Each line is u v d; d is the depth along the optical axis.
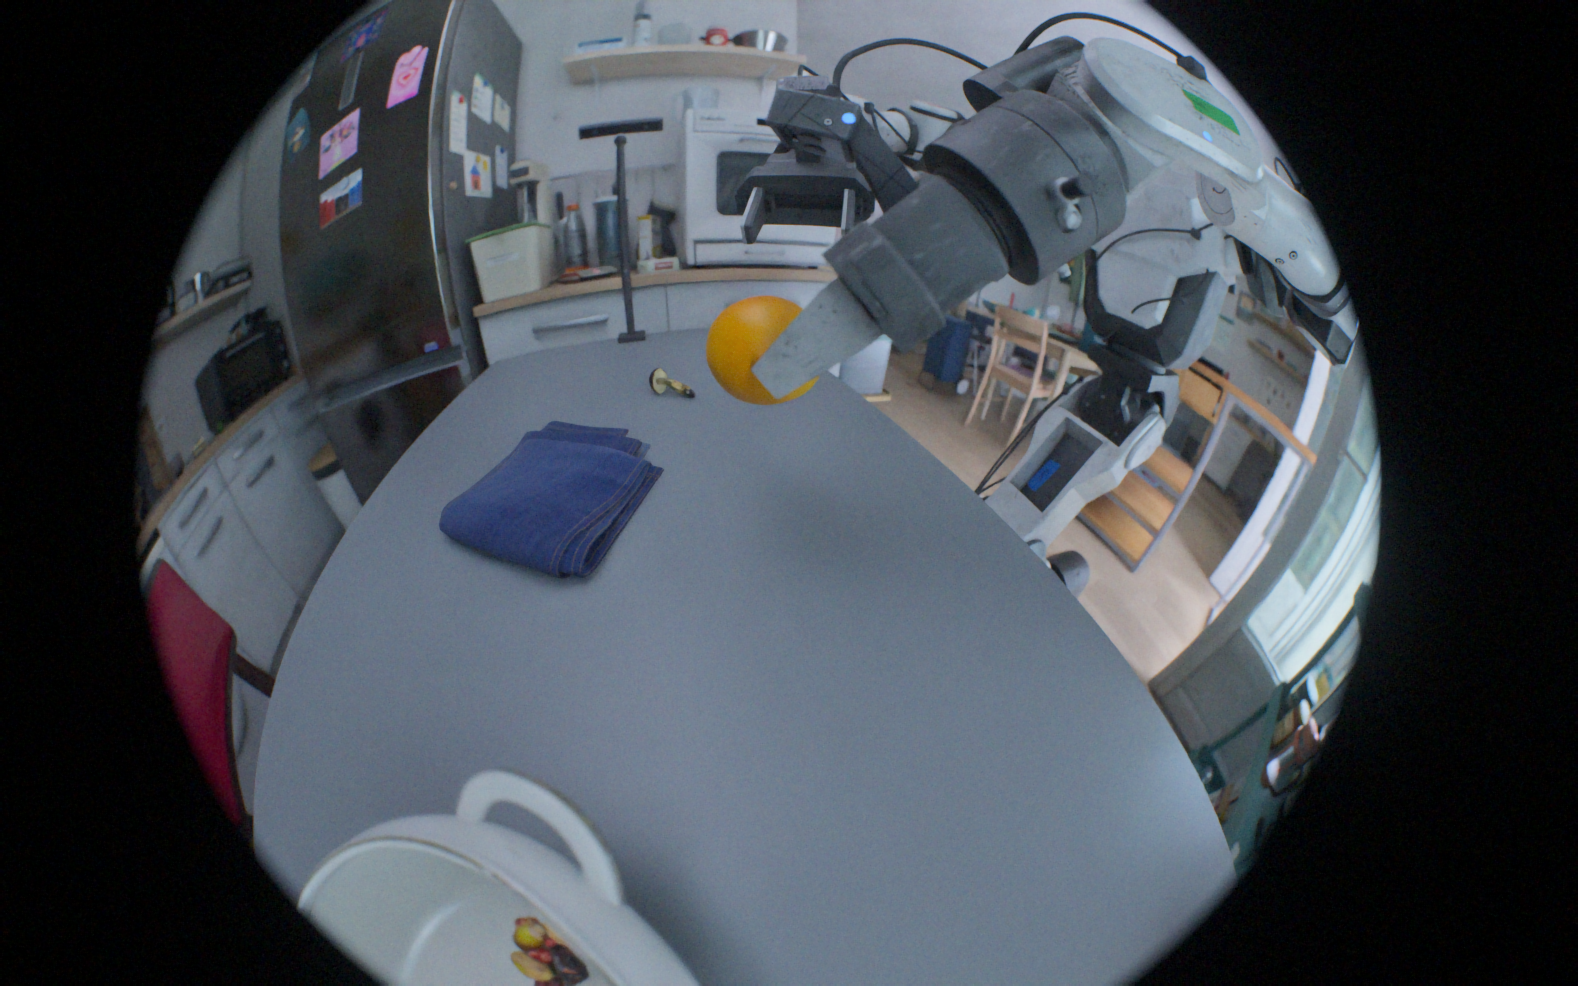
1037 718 0.139
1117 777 0.093
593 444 0.330
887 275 0.114
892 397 2.498
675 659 0.182
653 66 0.656
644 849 0.100
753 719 0.156
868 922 0.072
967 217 0.103
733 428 0.392
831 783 0.129
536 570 0.225
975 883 0.076
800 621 0.204
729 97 0.851
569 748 0.134
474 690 0.148
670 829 0.110
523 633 0.184
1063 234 0.094
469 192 0.560
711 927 0.073
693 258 0.833
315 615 0.146
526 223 0.608
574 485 0.269
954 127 0.097
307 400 0.776
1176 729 0.493
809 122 0.113
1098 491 0.429
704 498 0.294
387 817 0.068
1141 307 0.278
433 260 0.501
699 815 0.116
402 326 0.550
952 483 0.318
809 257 0.899
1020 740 0.131
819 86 0.168
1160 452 1.093
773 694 0.167
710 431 0.386
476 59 0.289
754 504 0.289
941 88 1.479
